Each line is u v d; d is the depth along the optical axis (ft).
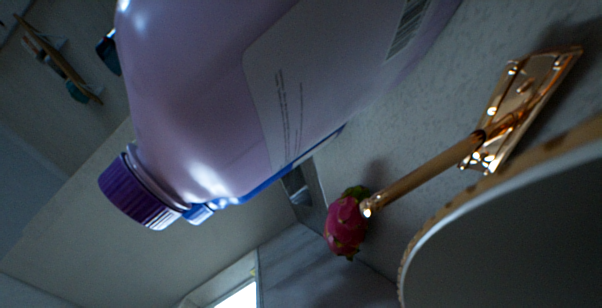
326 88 0.240
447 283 0.217
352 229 0.687
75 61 2.801
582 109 0.196
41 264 2.307
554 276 0.199
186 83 0.177
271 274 1.770
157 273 2.831
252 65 0.184
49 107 3.039
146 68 0.167
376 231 0.775
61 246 2.229
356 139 0.575
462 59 0.261
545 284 0.202
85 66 2.857
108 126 3.373
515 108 0.229
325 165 0.885
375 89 0.300
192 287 3.189
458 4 0.228
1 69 2.675
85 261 2.427
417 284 0.215
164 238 2.497
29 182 3.062
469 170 0.331
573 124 0.206
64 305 2.680
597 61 0.174
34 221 1.987
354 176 0.703
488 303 0.221
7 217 2.564
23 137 3.185
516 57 0.217
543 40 0.195
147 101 0.189
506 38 0.216
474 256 0.192
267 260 2.151
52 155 3.433
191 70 0.172
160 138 0.224
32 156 3.304
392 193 0.269
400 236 0.637
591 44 0.173
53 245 2.198
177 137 0.217
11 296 2.225
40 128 3.168
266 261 2.144
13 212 2.657
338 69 0.224
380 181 0.579
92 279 2.622
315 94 0.240
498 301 0.218
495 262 0.200
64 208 1.981
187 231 2.514
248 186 0.371
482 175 0.317
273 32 0.171
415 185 0.268
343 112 0.311
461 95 0.284
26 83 2.817
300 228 2.383
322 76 0.222
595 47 0.172
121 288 2.845
